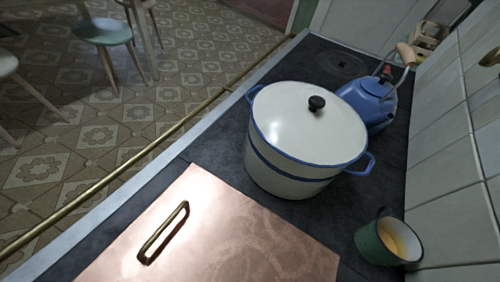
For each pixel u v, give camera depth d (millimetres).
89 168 1282
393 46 2326
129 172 1304
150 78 1876
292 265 357
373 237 381
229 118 585
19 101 1494
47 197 1159
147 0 1779
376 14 2256
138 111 1616
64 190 1190
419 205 465
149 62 1730
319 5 2441
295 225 428
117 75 1820
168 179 441
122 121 1533
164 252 336
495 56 434
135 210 394
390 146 630
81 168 1275
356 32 2426
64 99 1566
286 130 360
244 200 411
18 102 1488
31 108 1475
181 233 356
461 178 406
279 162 367
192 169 433
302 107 398
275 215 403
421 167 522
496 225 322
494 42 576
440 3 2045
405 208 494
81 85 1676
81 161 1301
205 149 504
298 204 458
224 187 420
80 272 333
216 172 470
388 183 541
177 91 1836
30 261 335
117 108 1599
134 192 412
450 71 677
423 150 556
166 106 1701
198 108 624
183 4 2916
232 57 2349
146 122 1564
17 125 1385
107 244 357
